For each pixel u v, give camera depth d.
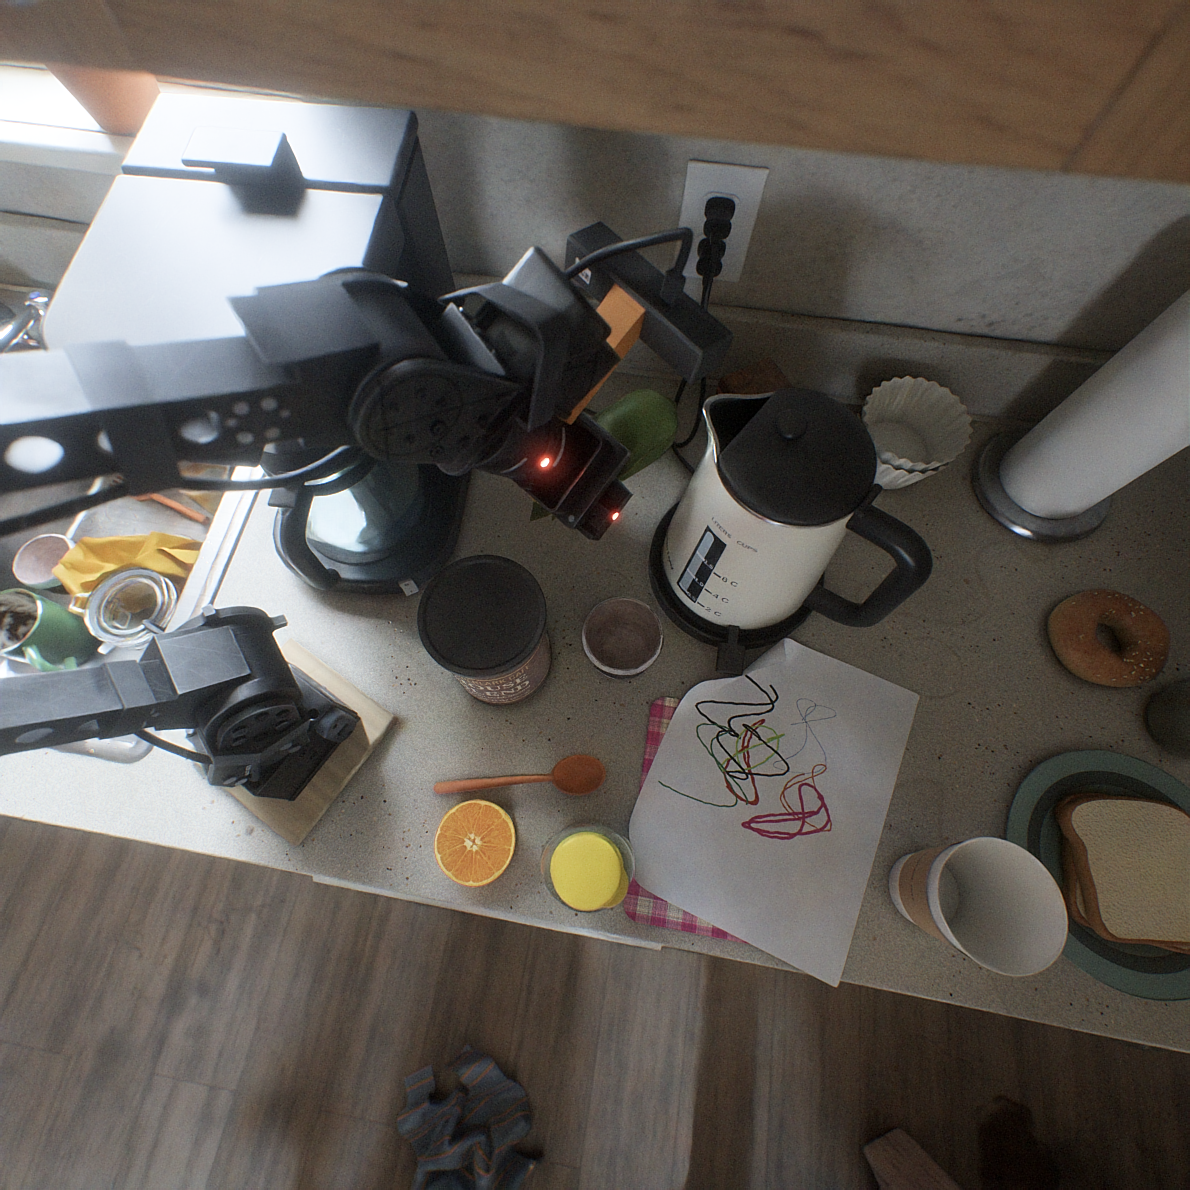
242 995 1.306
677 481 0.691
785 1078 1.248
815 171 0.517
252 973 1.320
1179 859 0.518
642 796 0.568
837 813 0.562
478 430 0.320
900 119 0.185
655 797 0.569
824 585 0.645
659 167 0.535
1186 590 0.640
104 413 0.216
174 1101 1.242
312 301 0.261
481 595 0.495
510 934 1.343
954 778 0.575
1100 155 0.185
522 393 0.336
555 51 0.184
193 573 0.653
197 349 0.244
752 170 0.520
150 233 0.388
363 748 0.578
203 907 1.366
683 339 0.358
